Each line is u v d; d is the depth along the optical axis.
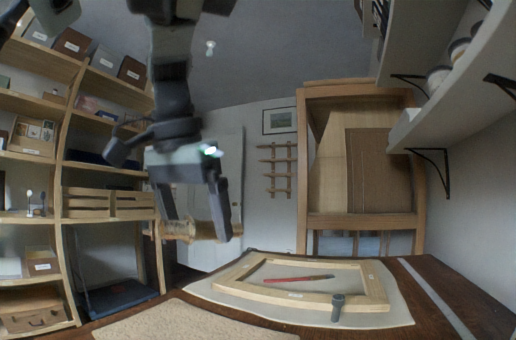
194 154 0.161
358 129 0.914
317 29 1.209
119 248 1.598
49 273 0.634
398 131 0.528
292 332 0.262
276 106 2.491
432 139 0.436
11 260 0.449
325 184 0.975
